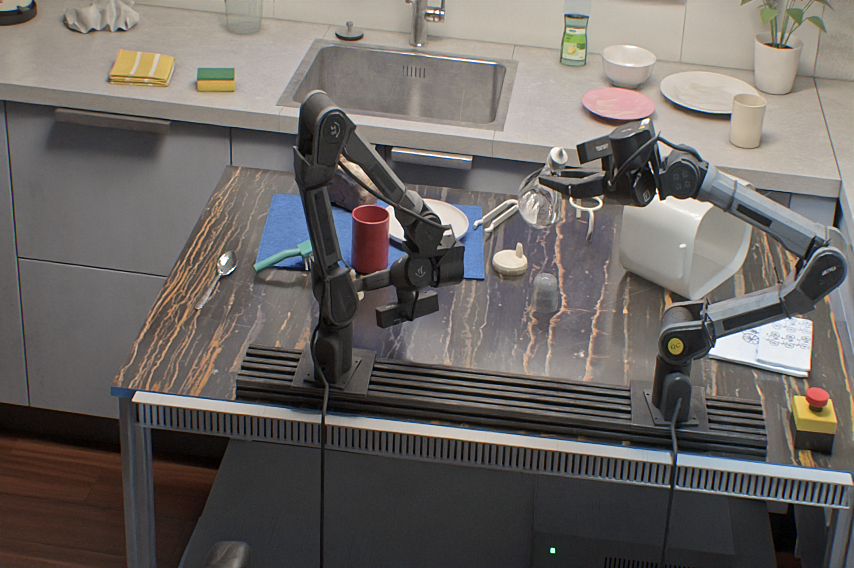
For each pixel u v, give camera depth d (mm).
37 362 3803
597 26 3865
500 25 3904
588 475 2454
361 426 2470
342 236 3051
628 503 3075
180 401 2505
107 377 3788
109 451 3913
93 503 3718
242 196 3199
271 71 3650
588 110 3542
